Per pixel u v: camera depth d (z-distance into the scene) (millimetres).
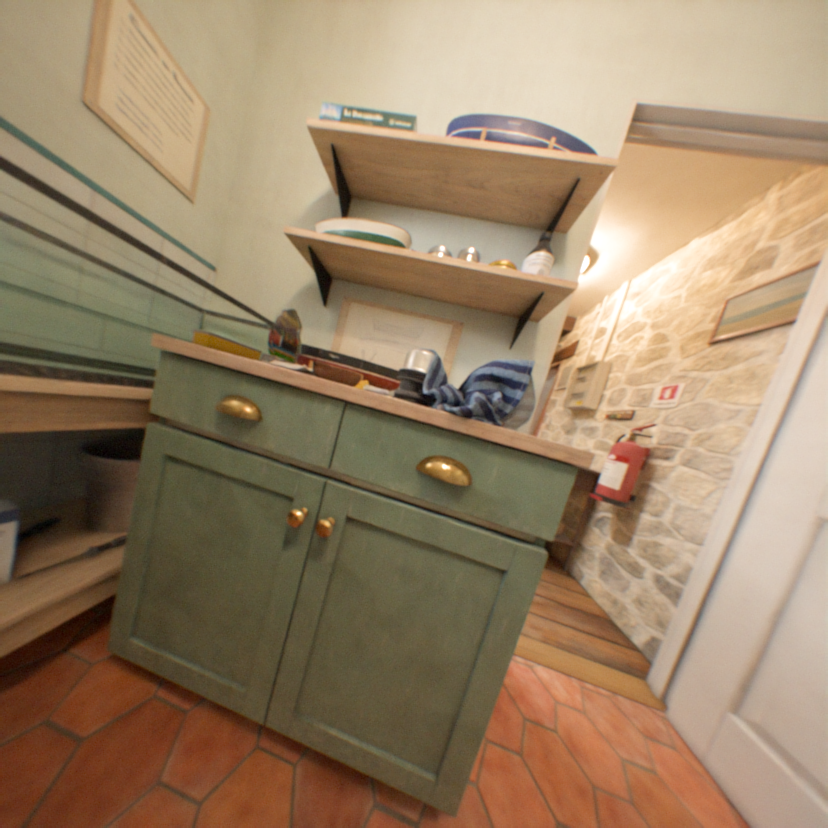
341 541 412
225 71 763
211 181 811
